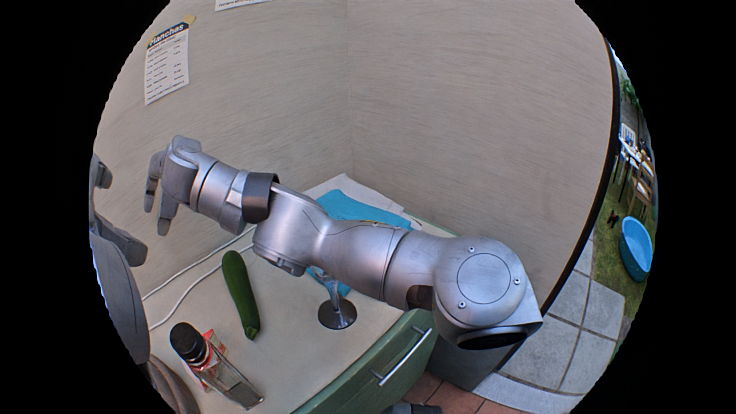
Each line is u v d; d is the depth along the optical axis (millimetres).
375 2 528
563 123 400
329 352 377
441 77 535
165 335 342
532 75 401
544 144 449
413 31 517
